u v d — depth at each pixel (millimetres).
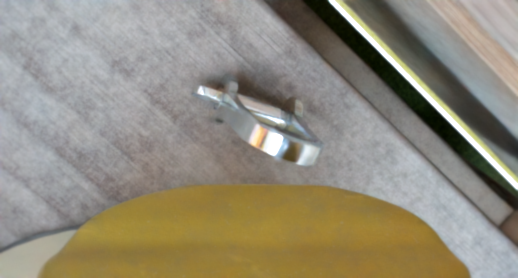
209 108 340
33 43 325
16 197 336
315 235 272
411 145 364
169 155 344
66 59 329
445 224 373
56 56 328
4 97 327
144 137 341
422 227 273
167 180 346
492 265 381
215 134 346
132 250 268
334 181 359
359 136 357
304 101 350
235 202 281
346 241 270
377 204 279
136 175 343
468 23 710
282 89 347
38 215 339
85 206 342
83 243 271
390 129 360
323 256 265
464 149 1325
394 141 361
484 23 345
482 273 381
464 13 693
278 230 273
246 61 342
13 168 334
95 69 332
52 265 263
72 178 339
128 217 276
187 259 264
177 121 342
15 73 326
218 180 350
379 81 1011
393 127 361
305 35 983
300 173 356
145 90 337
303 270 260
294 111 336
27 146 333
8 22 322
